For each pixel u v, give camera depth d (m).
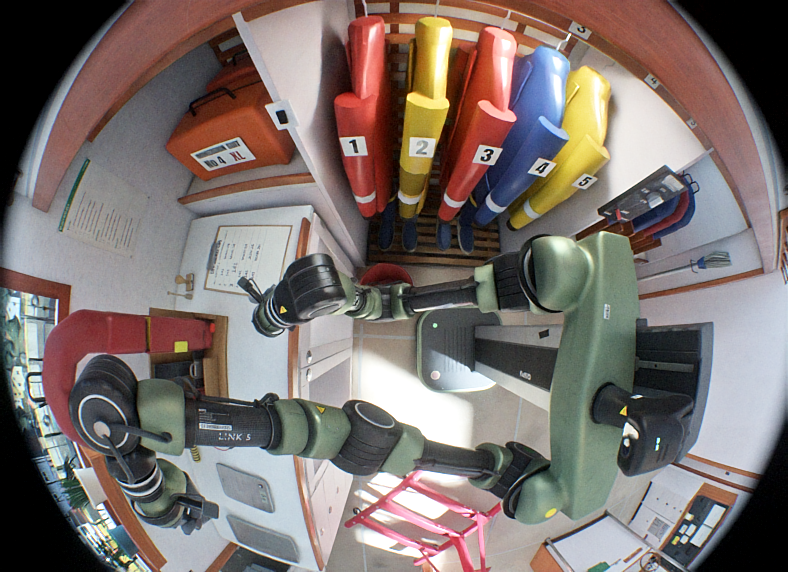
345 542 1.169
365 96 0.390
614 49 0.085
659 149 0.258
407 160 0.546
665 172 0.240
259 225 0.601
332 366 0.923
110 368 0.076
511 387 0.729
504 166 0.685
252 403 0.210
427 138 0.448
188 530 0.082
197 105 0.341
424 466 0.313
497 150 0.457
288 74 0.254
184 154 0.388
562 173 0.531
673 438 0.077
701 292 0.490
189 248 0.595
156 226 0.446
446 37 0.289
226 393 0.523
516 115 0.517
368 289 0.491
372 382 1.393
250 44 0.139
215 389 0.505
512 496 0.285
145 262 0.420
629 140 0.355
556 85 0.326
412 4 0.328
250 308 0.572
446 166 0.834
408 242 1.364
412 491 1.277
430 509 1.250
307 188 0.577
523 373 0.656
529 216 0.792
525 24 0.321
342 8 0.305
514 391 0.703
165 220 0.481
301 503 0.469
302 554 0.439
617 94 0.314
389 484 1.285
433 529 1.103
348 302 0.356
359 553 1.146
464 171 0.572
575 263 0.277
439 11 0.350
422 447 0.309
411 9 0.350
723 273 0.320
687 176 0.439
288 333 0.545
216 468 0.488
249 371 0.547
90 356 0.194
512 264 0.406
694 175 0.387
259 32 0.132
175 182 0.484
